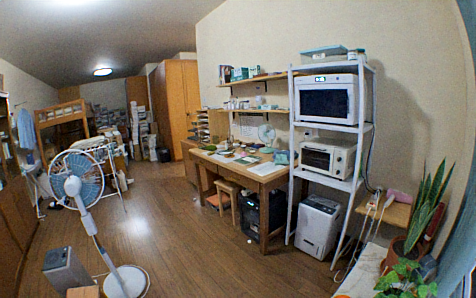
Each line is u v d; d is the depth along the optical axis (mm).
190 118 4096
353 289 530
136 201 2463
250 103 2073
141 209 2254
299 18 1295
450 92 570
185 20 2385
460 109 532
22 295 506
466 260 184
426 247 681
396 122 947
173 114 3843
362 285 532
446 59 522
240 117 2265
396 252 504
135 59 3971
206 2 1907
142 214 2138
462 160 547
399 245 531
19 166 1438
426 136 783
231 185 1836
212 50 2406
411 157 897
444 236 552
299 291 1047
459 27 323
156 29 2509
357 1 862
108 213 2121
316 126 1076
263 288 1121
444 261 339
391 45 814
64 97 4561
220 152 1894
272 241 1612
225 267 1350
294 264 1307
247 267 1337
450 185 656
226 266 1360
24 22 723
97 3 1245
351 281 571
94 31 1868
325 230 1179
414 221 450
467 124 489
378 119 1052
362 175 1119
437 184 401
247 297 1057
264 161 1547
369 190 1130
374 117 1053
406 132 901
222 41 2186
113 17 1701
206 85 2737
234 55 2079
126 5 1531
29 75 2072
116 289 996
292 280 1155
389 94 941
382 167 1092
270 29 1569
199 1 1856
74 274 710
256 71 1755
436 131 715
